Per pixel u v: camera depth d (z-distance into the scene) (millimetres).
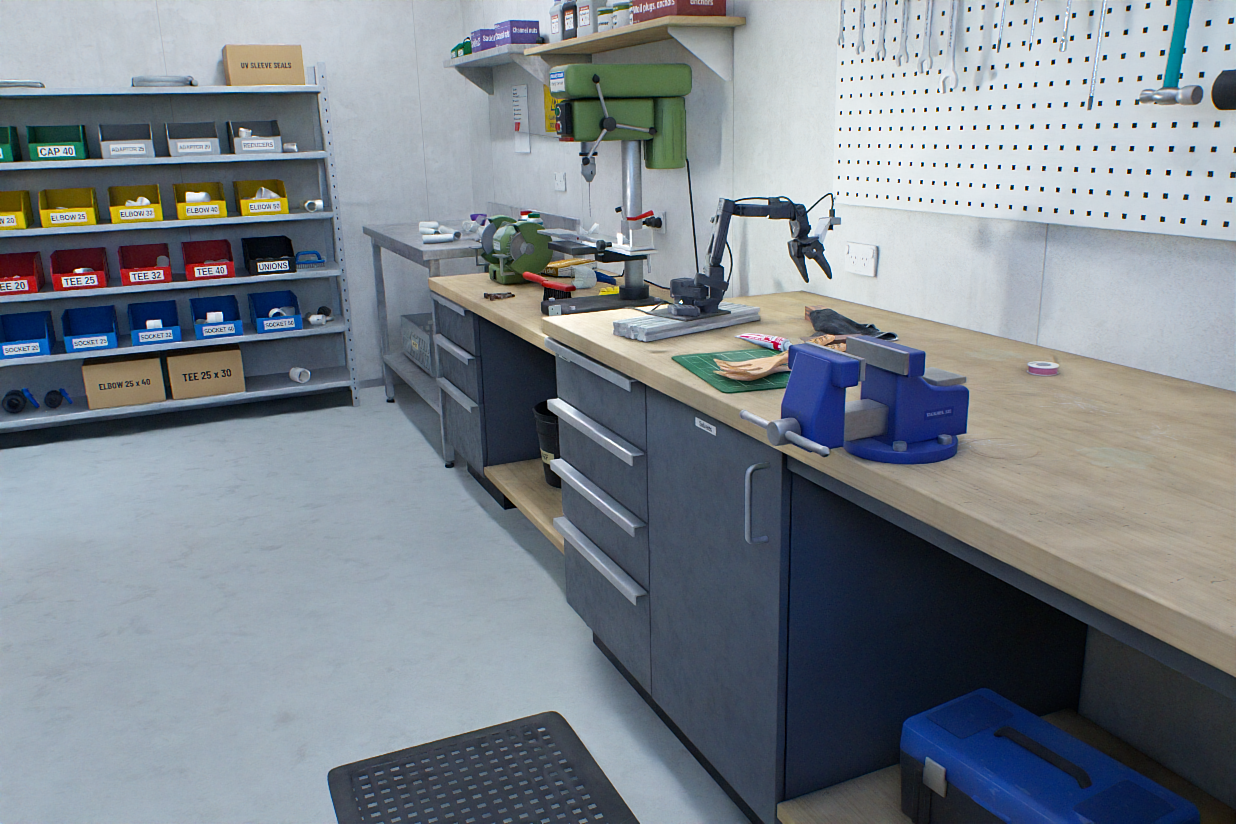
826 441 1310
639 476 2115
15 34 4506
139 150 4494
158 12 4706
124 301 4949
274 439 4648
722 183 3057
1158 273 1749
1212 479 1255
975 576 1827
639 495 2129
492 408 3586
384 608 2969
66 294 4512
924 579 1777
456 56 4723
